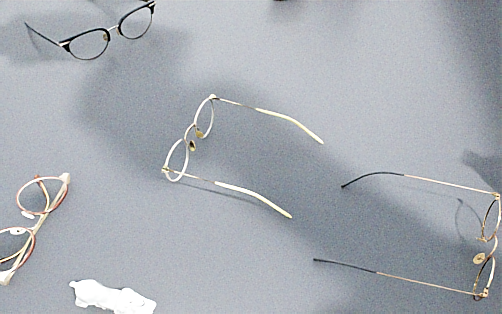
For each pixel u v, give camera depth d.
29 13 0.731
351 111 0.572
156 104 0.593
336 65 0.626
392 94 0.588
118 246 0.468
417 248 0.454
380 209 0.483
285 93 0.596
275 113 0.529
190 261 0.454
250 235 0.470
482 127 0.547
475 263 0.428
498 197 0.445
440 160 0.519
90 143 0.556
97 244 0.470
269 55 0.645
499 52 0.630
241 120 0.569
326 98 0.588
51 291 0.440
